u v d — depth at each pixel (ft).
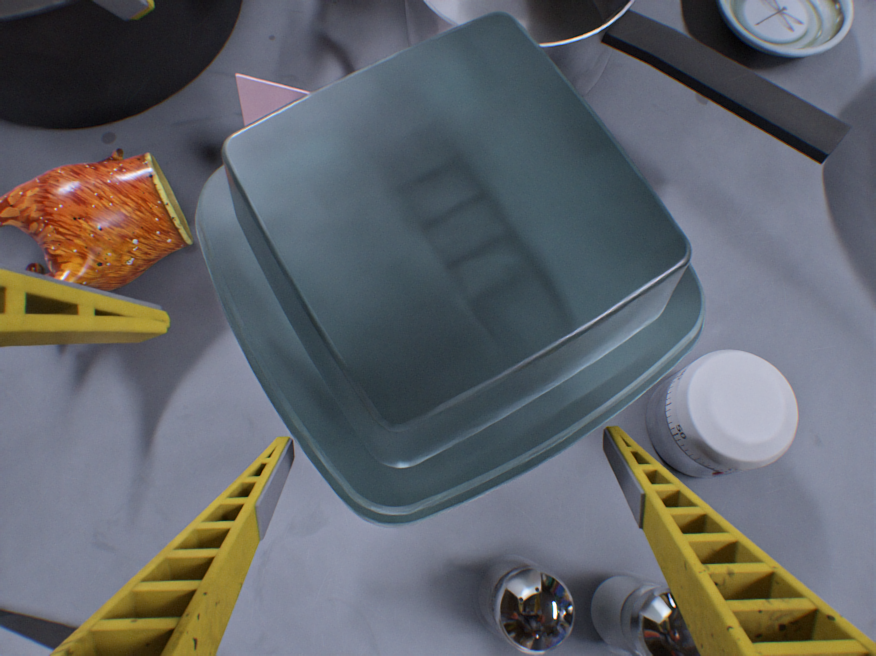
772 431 1.049
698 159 1.441
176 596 0.447
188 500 1.178
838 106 1.499
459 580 1.152
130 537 1.155
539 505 1.198
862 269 1.371
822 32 1.516
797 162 1.448
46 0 1.095
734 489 1.219
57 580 1.129
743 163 1.442
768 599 0.416
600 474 1.219
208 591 0.443
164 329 0.388
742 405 1.060
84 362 1.250
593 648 1.126
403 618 1.130
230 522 0.524
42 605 1.116
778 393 1.069
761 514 1.207
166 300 1.295
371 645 1.115
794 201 1.417
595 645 1.127
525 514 1.192
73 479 1.183
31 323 0.312
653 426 1.205
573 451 1.231
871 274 1.368
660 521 0.514
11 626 2.576
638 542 1.183
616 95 1.487
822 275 1.364
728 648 0.393
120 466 1.193
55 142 1.397
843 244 1.388
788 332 1.321
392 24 1.527
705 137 1.460
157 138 1.409
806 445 1.250
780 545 1.191
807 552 1.188
